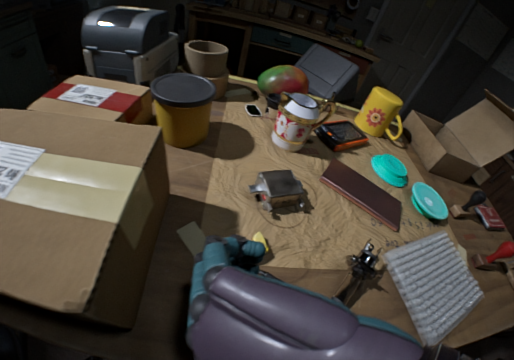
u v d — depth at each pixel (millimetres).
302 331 67
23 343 523
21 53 980
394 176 383
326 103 333
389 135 488
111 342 149
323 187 336
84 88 277
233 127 385
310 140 415
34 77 1155
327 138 408
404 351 55
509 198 1115
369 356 56
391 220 309
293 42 1351
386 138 516
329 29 1394
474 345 964
